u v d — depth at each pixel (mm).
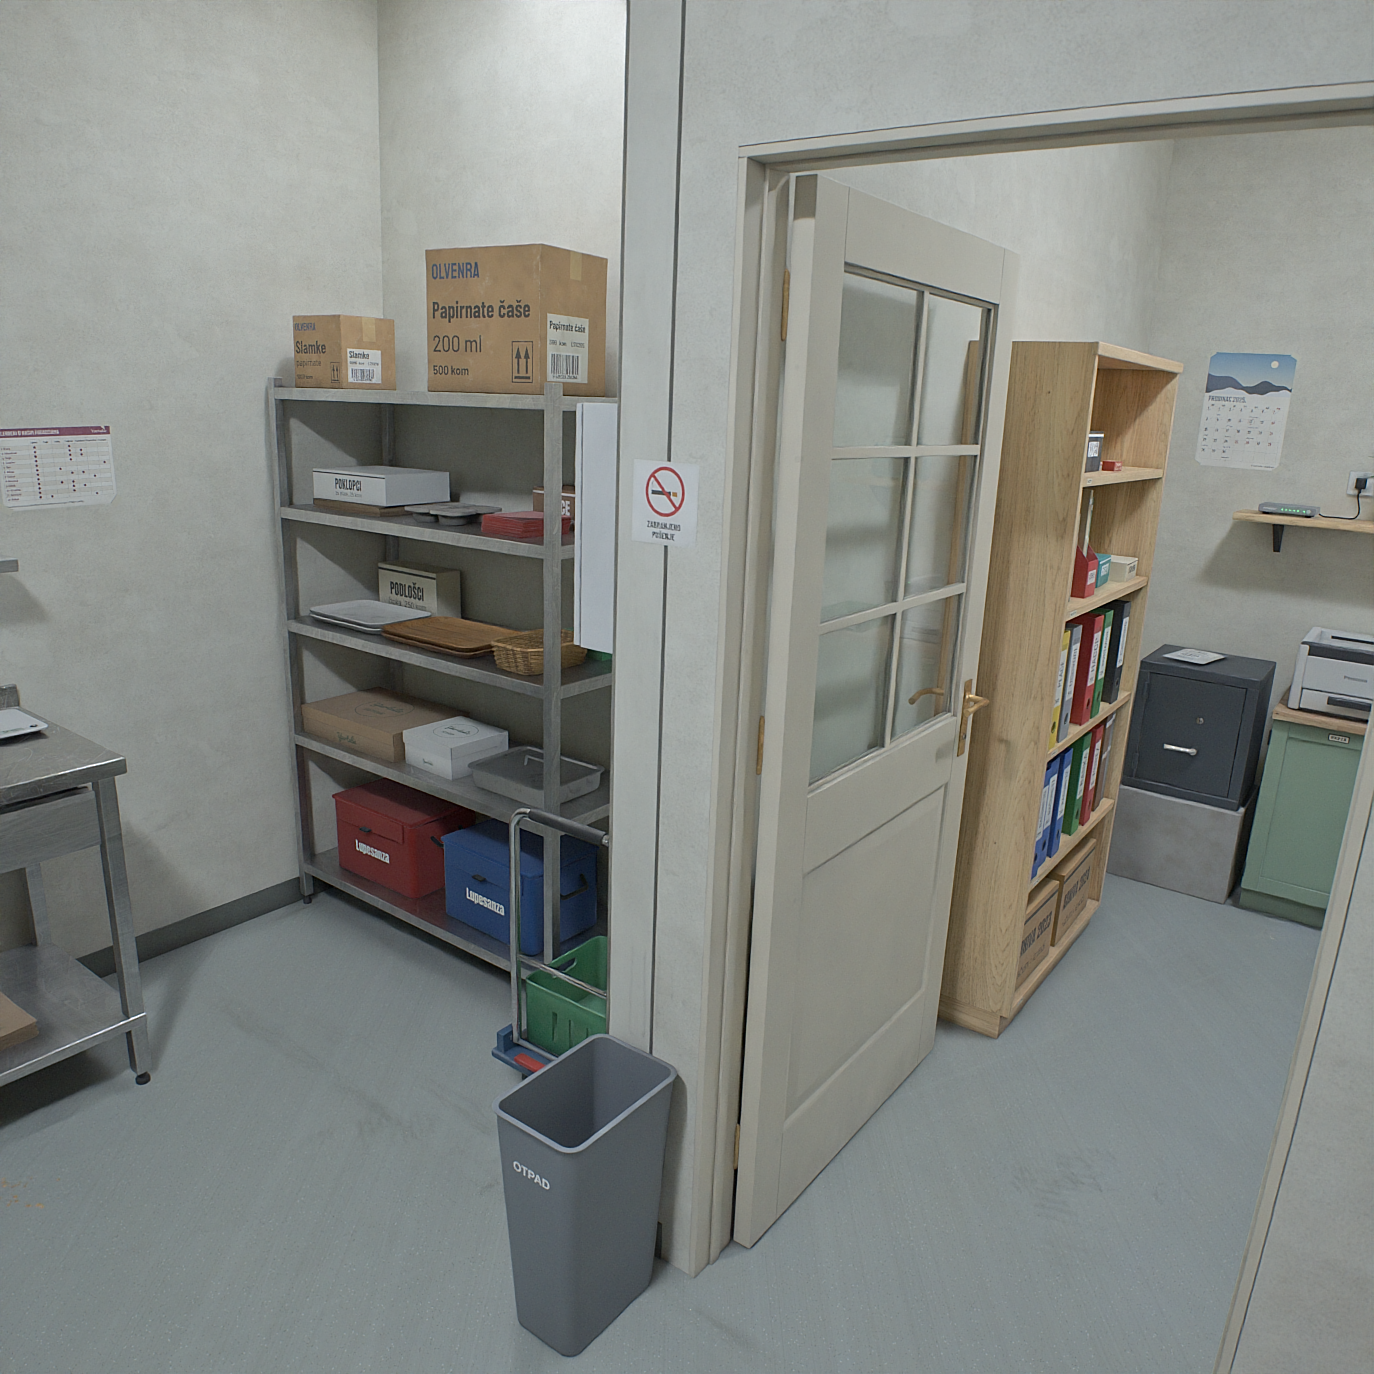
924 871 2583
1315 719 3497
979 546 2469
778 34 1489
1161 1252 2202
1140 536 3304
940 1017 3064
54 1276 2013
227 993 3031
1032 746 2739
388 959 3262
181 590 3066
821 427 1781
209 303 2967
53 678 2814
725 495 1694
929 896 2653
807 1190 2362
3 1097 2524
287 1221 2198
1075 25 1256
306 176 3128
